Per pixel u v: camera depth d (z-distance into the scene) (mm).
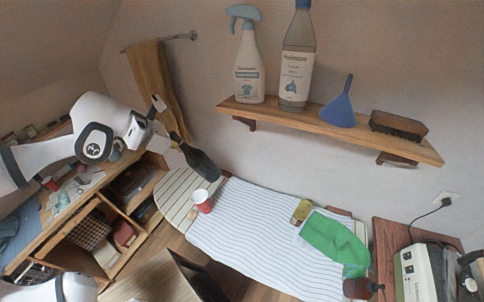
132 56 503
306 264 455
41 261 436
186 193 731
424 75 237
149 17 473
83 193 688
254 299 897
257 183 834
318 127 320
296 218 536
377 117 278
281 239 539
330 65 348
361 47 284
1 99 386
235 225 597
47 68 513
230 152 773
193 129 799
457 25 142
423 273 256
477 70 156
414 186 401
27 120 567
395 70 271
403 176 408
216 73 525
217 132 725
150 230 1268
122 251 1075
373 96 336
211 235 563
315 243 505
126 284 415
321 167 569
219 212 647
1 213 446
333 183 587
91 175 808
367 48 278
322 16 283
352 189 556
